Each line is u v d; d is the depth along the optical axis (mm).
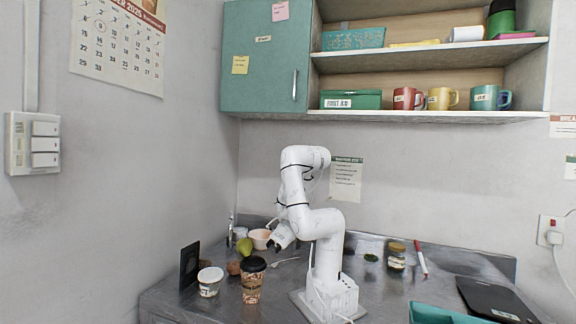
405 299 757
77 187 560
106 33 598
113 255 654
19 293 474
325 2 957
